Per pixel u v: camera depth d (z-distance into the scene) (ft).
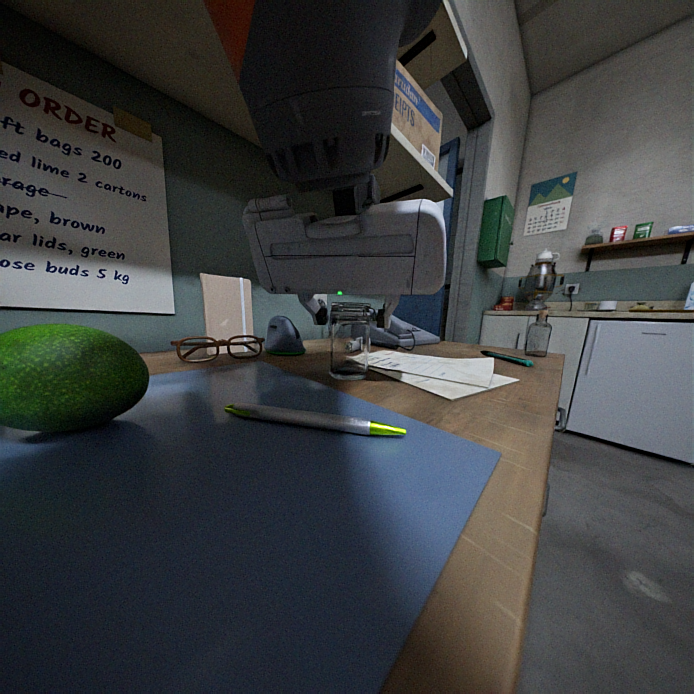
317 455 0.422
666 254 5.275
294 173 0.517
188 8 0.887
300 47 0.375
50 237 1.052
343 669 0.170
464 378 0.937
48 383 0.383
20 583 0.216
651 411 4.511
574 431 5.575
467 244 5.239
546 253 6.160
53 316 1.101
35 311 1.062
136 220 1.242
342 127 0.448
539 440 0.504
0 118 0.922
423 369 1.071
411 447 0.457
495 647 0.186
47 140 1.007
